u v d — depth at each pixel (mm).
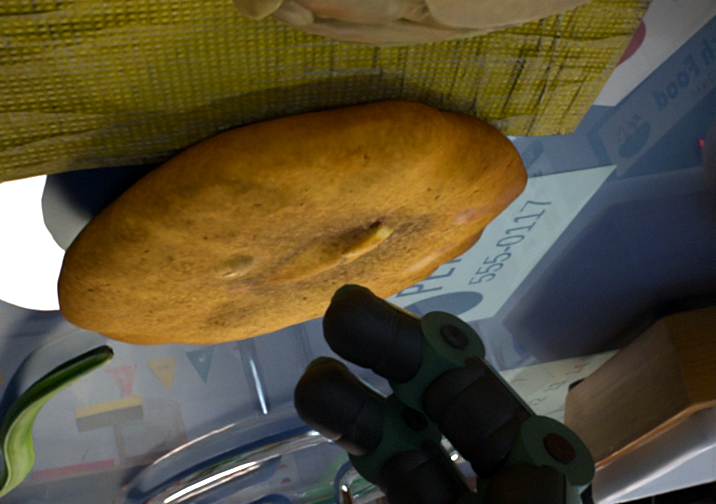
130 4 130
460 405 156
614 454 356
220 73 148
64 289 175
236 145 151
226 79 150
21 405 240
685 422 325
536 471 147
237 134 152
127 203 158
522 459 150
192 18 136
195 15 135
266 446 338
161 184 154
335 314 160
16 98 140
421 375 161
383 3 89
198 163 151
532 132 190
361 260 191
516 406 156
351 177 160
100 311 179
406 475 163
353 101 165
